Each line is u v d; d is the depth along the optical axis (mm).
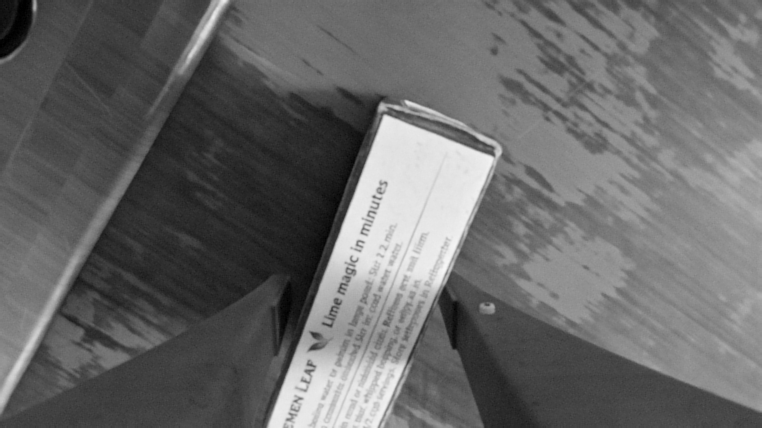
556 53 166
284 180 176
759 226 178
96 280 185
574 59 166
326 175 176
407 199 103
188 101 170
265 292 120
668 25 163
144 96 165
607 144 172
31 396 197
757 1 161
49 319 187
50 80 168
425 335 189
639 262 182
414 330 110
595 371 78
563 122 171
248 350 91
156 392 73
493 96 169
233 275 184
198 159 175
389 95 169
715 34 164
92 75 165
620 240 180
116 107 167
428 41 165
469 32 164
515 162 174
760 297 184
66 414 67
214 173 176
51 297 182
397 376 113
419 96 169
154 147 174
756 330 188
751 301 185
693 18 163
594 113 170
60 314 189
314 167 175
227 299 187
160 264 184
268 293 119
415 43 165
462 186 102
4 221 177
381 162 101
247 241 181
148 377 77
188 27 160
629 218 178
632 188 176
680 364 191
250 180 176
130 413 67
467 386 194
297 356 112
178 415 67
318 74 168
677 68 166
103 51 164
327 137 173
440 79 168
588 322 187
